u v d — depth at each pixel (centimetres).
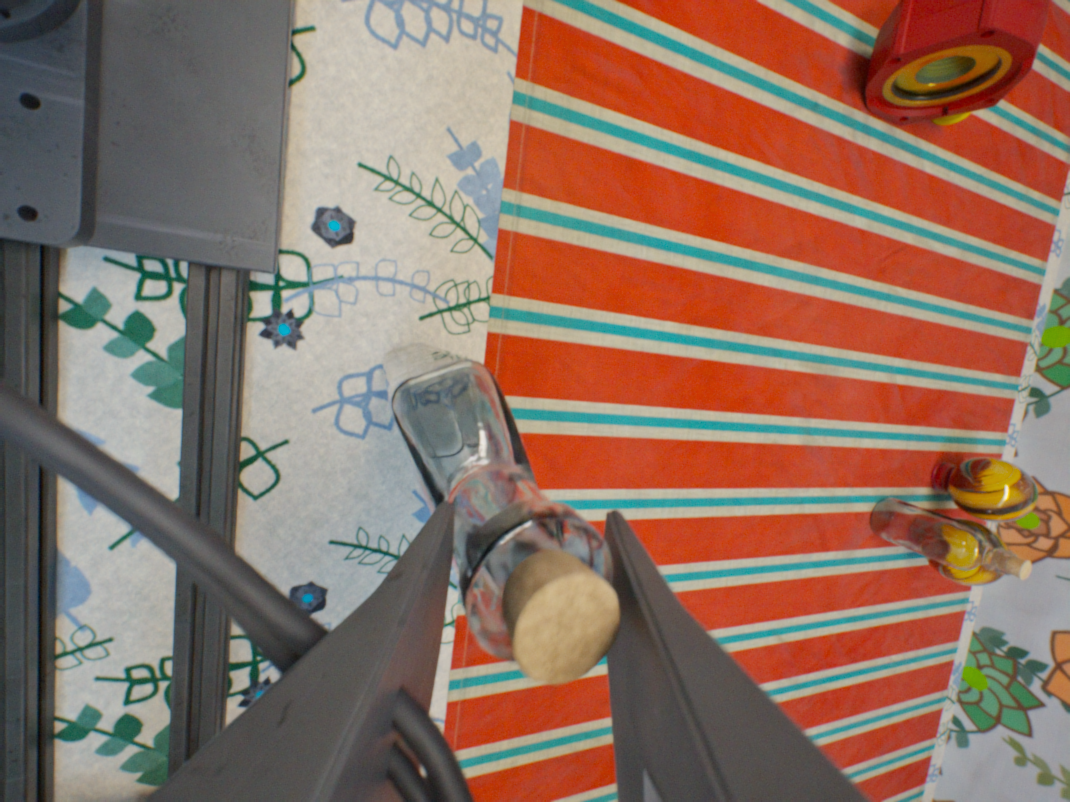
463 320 26.0
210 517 21.1
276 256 20.2
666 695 5.6
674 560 34.1
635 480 31.8
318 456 24.3
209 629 21.8
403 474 26.1
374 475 25.5
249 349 22.5
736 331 33.1
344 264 23.5
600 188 27.8
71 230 16.8
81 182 16.7
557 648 6.8
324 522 24.9
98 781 22.8
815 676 42.2
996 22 25.8
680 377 31.9
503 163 25.6
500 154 25.5
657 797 5.7
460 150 24.7
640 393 30.9
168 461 21.9
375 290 24.2
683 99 28.9
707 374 32.7
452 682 28.9
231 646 24.1
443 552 8.3
